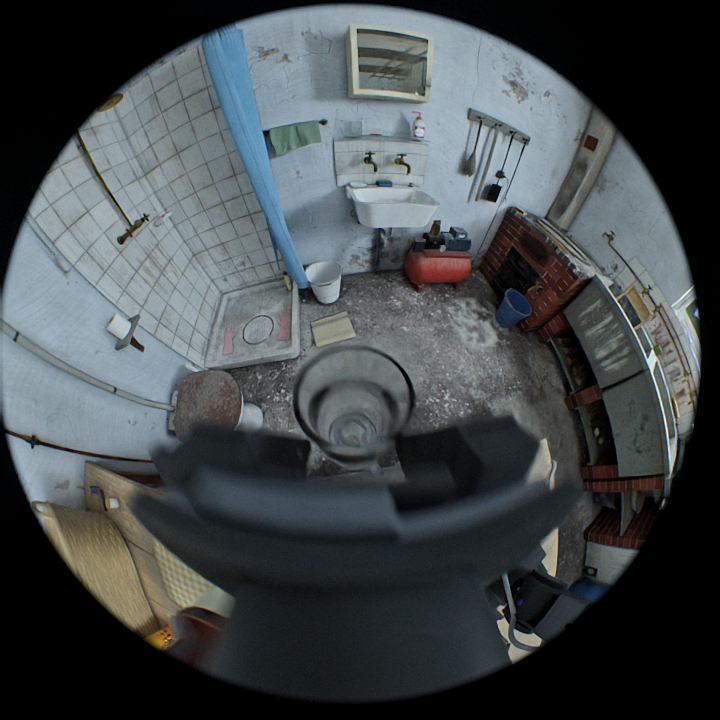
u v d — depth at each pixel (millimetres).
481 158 696
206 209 835
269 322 1412
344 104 465
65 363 207
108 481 208
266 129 526
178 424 675
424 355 1274
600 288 544
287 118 497
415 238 1195
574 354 1024
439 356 1264
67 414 194
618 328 455
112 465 338
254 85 267
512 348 1259
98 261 336
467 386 1151
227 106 256
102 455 299
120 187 304
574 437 837
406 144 688
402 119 545
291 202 990
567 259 678
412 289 1563
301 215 1093
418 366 1240
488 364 1212
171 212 701
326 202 1036
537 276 994
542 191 774
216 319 1391
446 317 1416
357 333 1377
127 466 414
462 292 1544
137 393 594
